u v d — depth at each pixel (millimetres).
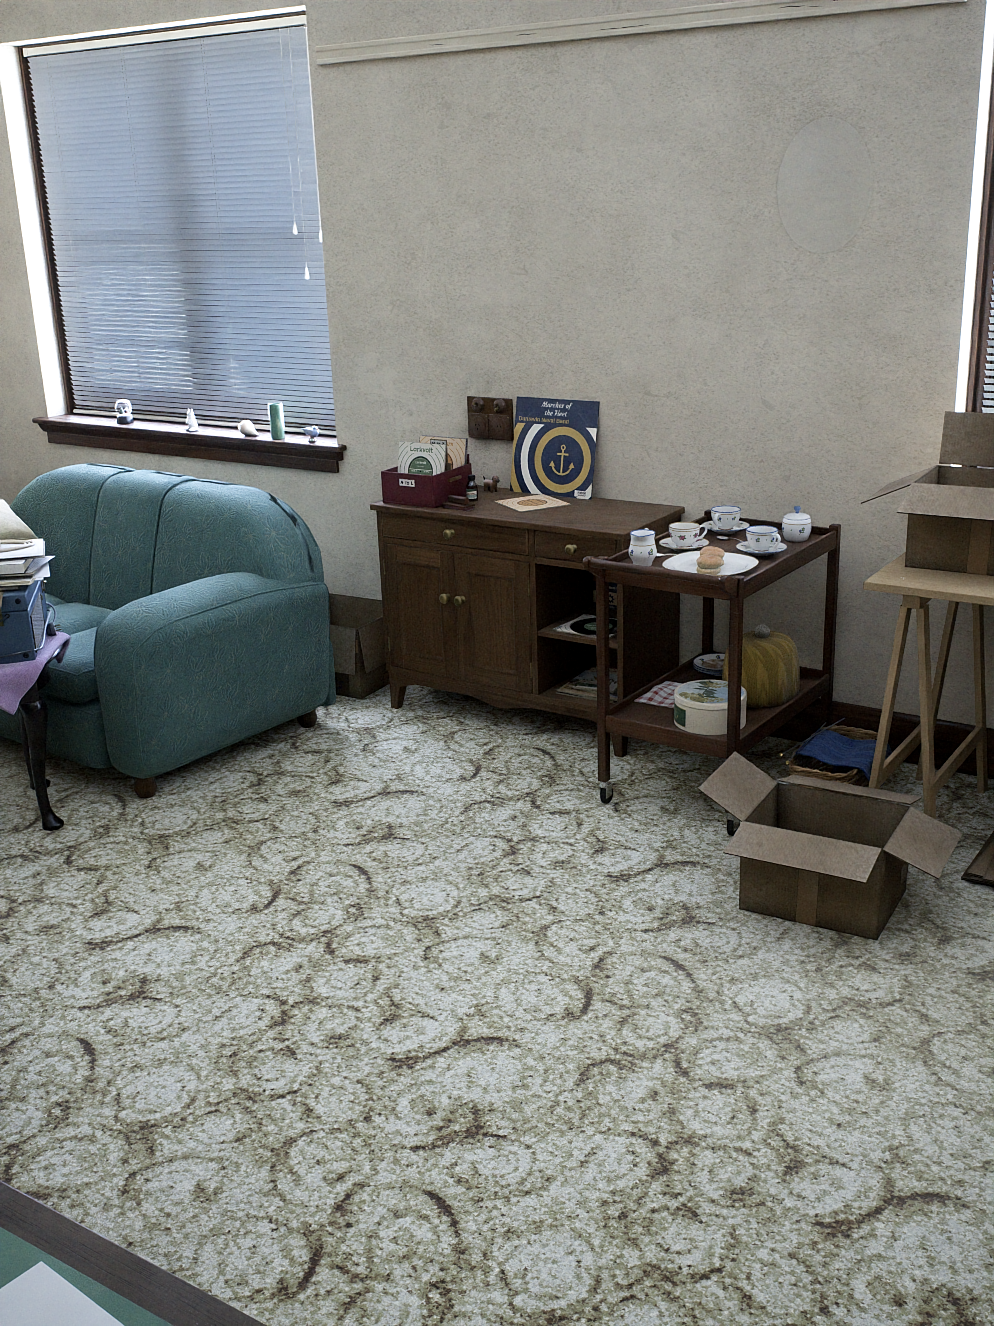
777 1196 2434
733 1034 2897
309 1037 2936
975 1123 2603
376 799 4068
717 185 4016
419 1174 2518
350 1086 2771
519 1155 2558
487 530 4323
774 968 3132
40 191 5714
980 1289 2219
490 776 4199
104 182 5508
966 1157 2515
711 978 3101
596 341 4380
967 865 3565
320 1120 2673
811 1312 2185
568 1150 2567
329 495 5187
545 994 3062
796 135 3850
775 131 3879
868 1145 2554
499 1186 2481
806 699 4014
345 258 4826
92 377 5870
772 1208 2406
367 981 3136
